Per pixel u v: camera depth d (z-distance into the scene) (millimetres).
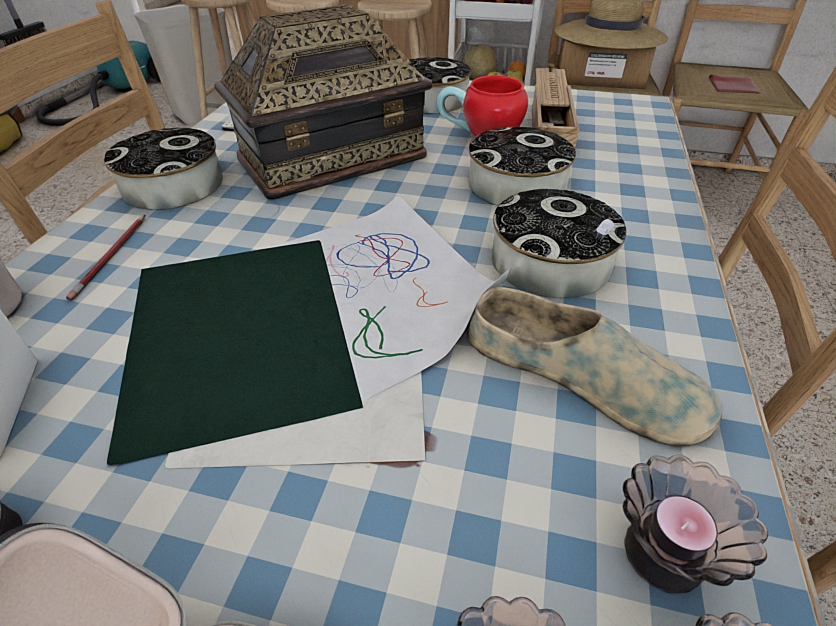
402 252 650
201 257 647
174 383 497
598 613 349
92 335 547
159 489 417
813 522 1165
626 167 814
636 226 692
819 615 352
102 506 407
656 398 436
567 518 398
